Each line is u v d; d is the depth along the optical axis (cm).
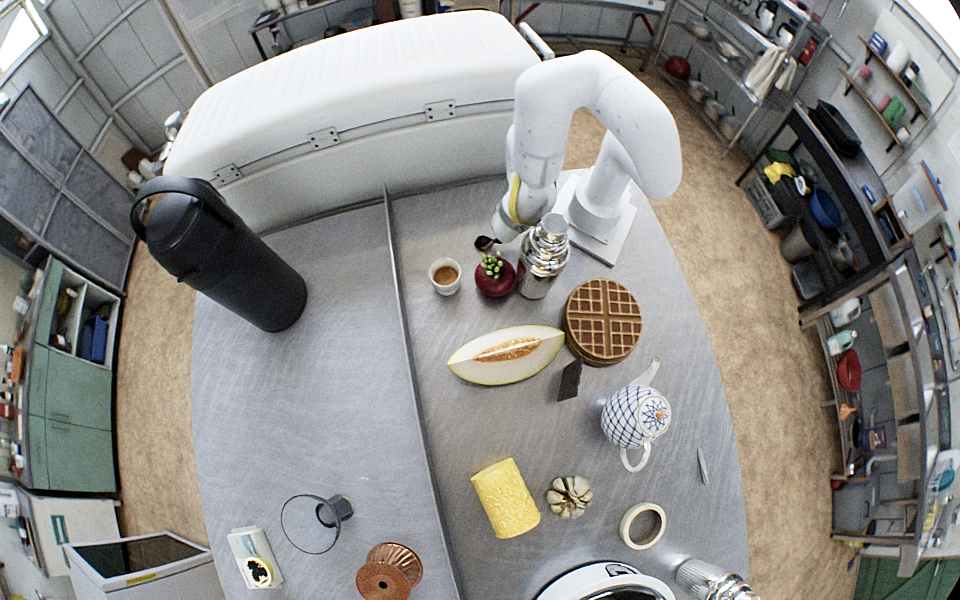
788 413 128.9
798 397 131.2
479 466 57.5
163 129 229.2
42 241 88.8
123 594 43.8
